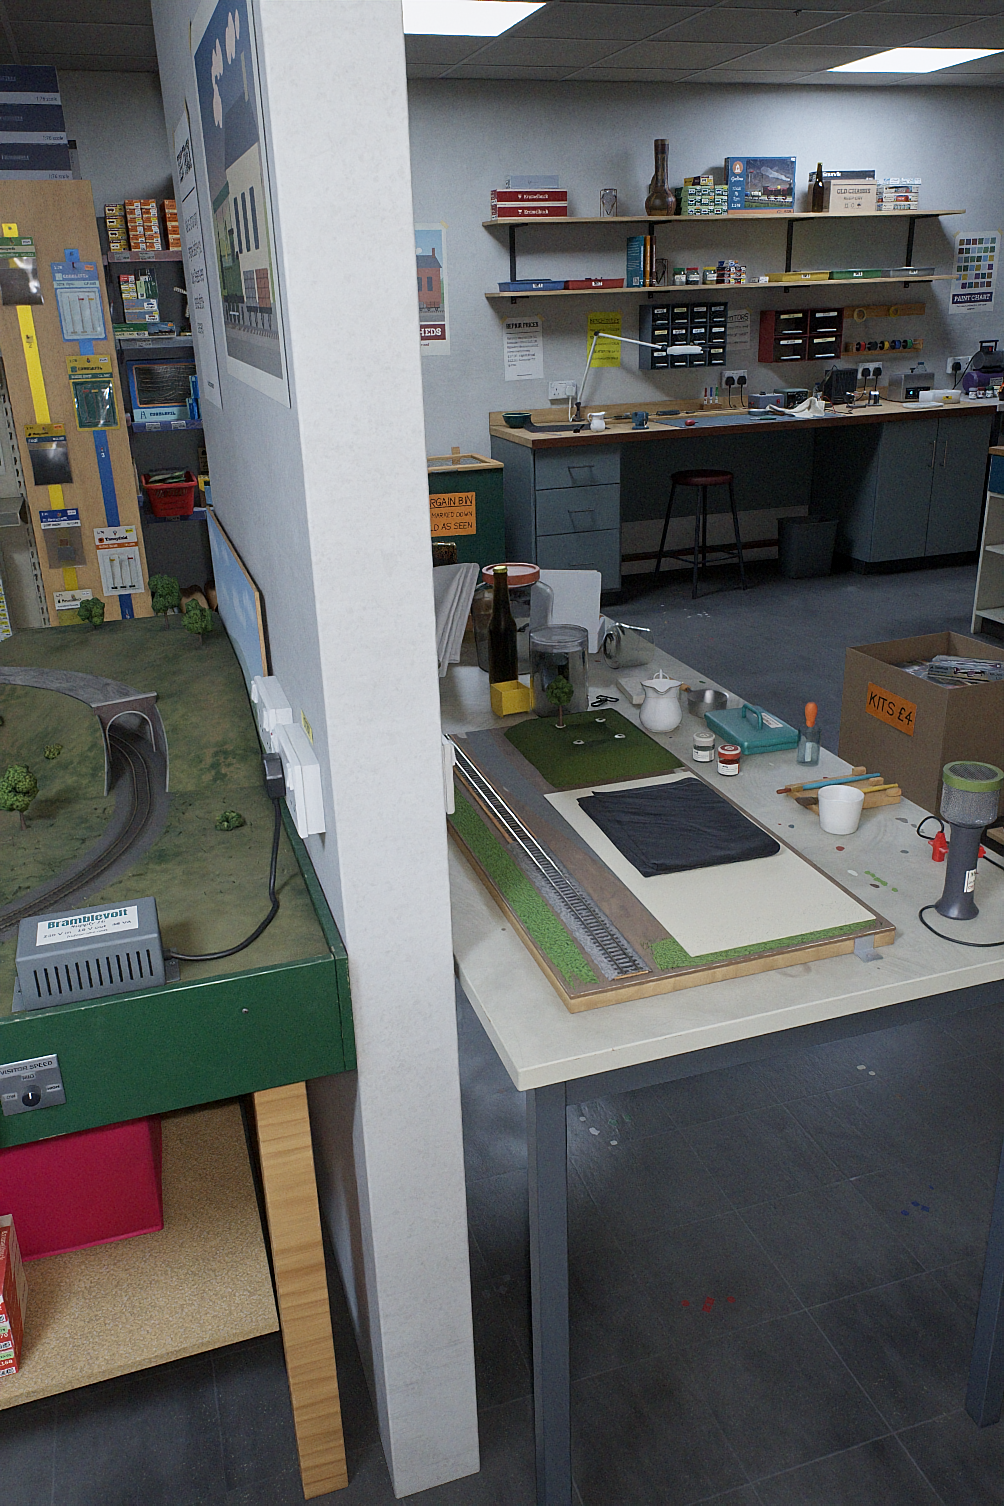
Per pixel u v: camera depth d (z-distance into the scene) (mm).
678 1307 1869
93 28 4253
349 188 1024
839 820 1609
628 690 2179
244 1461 1649
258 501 1487
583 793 1717
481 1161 2193
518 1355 1795
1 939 1347
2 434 3451
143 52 4684
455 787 1757
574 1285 1916
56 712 1888
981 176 6459
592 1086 1239
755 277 6078
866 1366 1760
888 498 6210
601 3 4099
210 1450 1667
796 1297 1881
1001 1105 2298
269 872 1481
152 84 5110
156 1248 1757
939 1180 2114
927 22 4632
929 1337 1805
